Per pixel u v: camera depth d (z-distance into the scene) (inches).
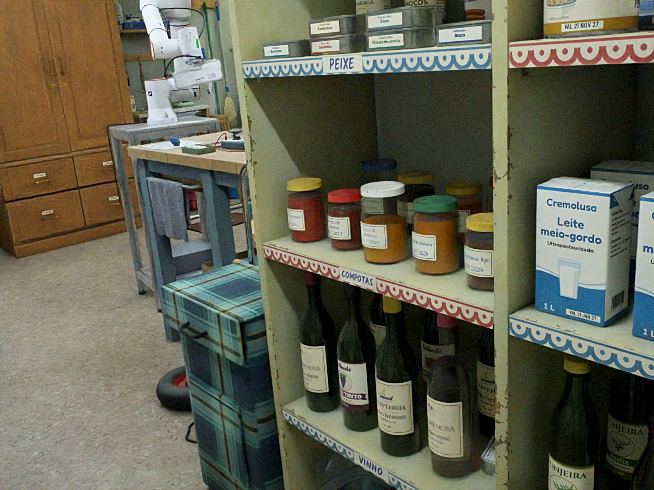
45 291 148.49
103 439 87.53
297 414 52.59
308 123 50.84
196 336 56.50
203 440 64.38
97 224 190.27
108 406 95.92
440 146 51.14
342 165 53.87
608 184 30.55
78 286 150.00
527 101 31.47
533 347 35.75
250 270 64.71
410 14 35.25
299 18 48.62
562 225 31.29
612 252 30.23
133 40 207.52
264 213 49.56
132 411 93.98
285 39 48.13
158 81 125.38
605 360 29.93
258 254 50.62
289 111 49.47
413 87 51.74
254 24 46.22
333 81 51.75
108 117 186.26
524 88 31.13
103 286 148.55
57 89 175.93
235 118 231.95
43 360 113.05
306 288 53.59
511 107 30.71
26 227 176.64
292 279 52.46
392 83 53.34
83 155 183.43
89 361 111.17
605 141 37.07
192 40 106.72
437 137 51.14
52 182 179.07
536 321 32.44
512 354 34.47
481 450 46.06
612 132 37.42
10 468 82.84
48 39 172.34
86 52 179.28
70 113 179.19
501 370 34.76
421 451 46.52
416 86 51.48
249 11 45.78
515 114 31.01
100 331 123.39
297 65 41.46
